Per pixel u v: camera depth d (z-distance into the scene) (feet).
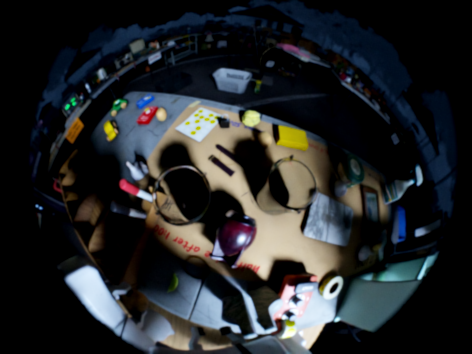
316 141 1.462
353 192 1.155
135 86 6.019
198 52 10.209
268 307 0.361
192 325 0.423
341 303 0.414
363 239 0.842
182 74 6.007
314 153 1.355
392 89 31.452
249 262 0.755
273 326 0.200
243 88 5.583
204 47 10.662
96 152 0.951
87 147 0.939
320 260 0.765
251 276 0.693
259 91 6.225
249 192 1.046
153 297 0.405
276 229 0.910
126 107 1.432
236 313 0.349
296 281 0.562
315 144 1.432
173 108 1.459
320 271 0.704
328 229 0.877
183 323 0.411
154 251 0.667
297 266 0.746
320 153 1.371
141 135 1.189
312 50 10.120
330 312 0.372
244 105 5.387
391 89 32.717
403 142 3.302
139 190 0.600
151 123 1.295
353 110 7.976
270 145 1.320
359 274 0.591
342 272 0.663
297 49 5.127
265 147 1.240
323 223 0.906
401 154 4.620
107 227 0.547
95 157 0.914
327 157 1.358
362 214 1.011
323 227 0.887
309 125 5.358
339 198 1.099
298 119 5.437
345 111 7.288
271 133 1.409
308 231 0.866
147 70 7.252
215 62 8.258
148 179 0.962
